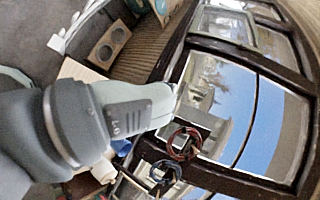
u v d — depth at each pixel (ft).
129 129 0.204
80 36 1.741
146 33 2.875
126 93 0.196
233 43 1.493
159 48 2.363
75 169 0.170
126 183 1.539
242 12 1.461
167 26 2.589
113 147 1.073
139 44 2.781
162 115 0.279
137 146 1.825
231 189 0.710
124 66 2.709
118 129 0.178
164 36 2.459
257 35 1.130
